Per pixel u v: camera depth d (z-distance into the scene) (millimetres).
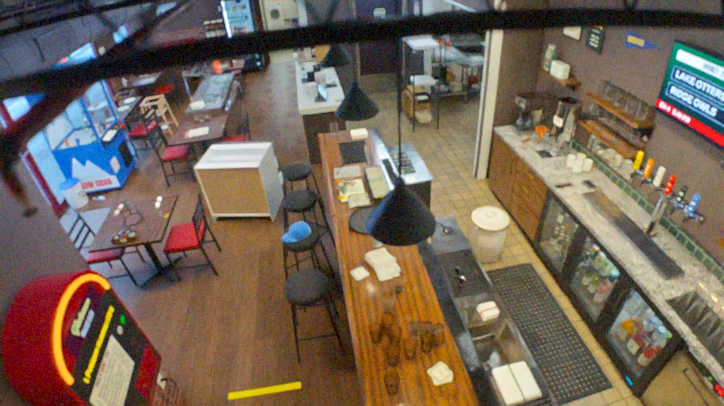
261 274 4098
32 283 1535
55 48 2408
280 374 3151
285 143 6491
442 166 5627
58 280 1544
